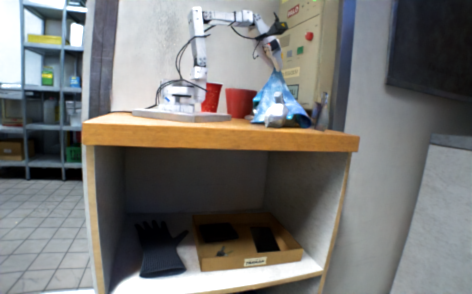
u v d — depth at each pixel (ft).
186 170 2.907
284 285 2.594
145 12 2.451
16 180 7.082
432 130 2.675
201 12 1.766
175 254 1.974
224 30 2.744
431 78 2.484
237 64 2.864
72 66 8.201
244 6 2.759
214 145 1.418
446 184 2.361
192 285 1.706
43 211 5.410
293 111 1.917
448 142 2.356
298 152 2.506
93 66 2.362
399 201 2.696
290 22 2.531
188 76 2.721
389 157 2.490
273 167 3.038
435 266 2.403
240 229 2.635
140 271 1.727
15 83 7.686
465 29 2.536
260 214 2.819
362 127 2.284
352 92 2.173
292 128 1.858
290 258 2.064
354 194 2.412
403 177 2.637
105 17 2.307
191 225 2.654
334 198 1.939
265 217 2.843
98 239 1.367
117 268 1.777
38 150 8.493
